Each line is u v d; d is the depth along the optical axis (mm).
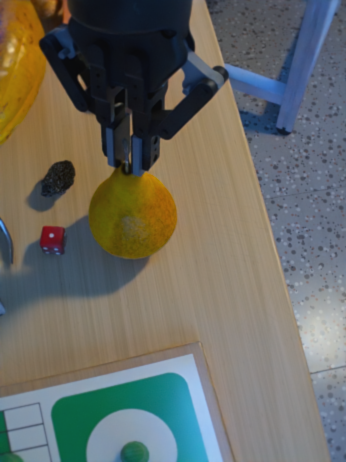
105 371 474
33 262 524
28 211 545
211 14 1594
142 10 321
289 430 468
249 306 511
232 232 540
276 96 1320
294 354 494
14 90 523
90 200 551
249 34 1566
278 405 476
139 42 359
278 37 1564
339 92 1491
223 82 369
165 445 450
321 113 1462
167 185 558
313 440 464
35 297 511
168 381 471
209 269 524
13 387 466
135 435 453
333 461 1121
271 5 1615
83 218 543
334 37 1571
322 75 1513
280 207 1350
